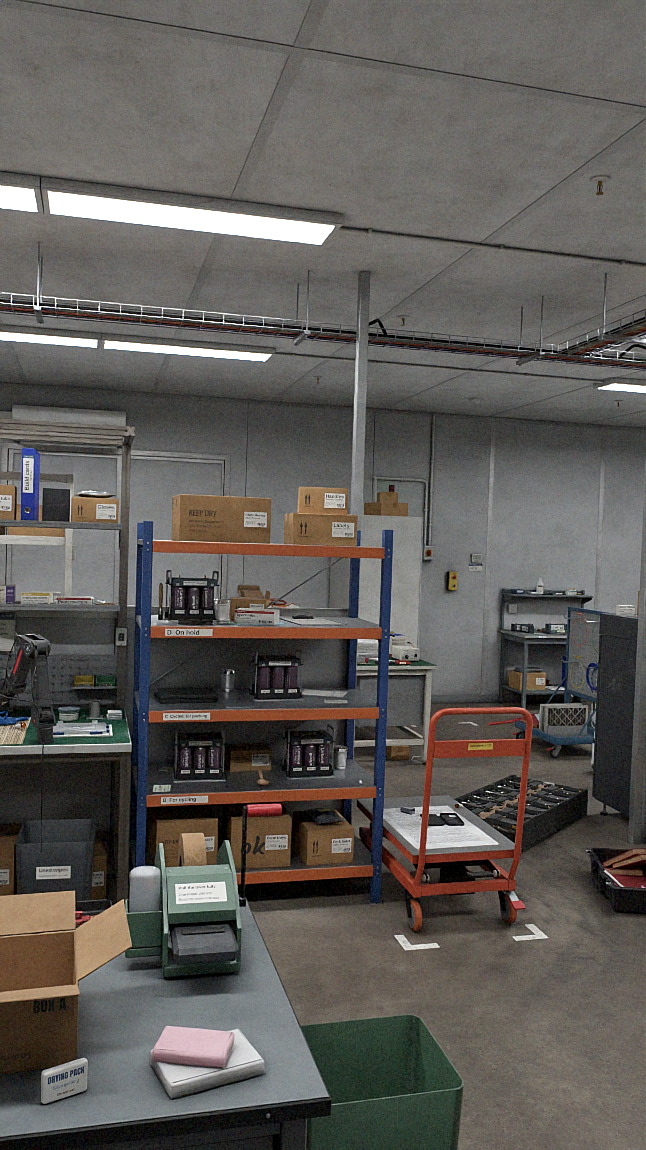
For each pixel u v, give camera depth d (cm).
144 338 611.8
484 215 368.3
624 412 876.2
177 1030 146.9
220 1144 138.6
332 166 325.1
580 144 300.8
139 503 851.1
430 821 418.8
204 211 361.7
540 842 499.6
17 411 799.3
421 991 328.1
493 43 242.1
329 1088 207.8
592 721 819.4
